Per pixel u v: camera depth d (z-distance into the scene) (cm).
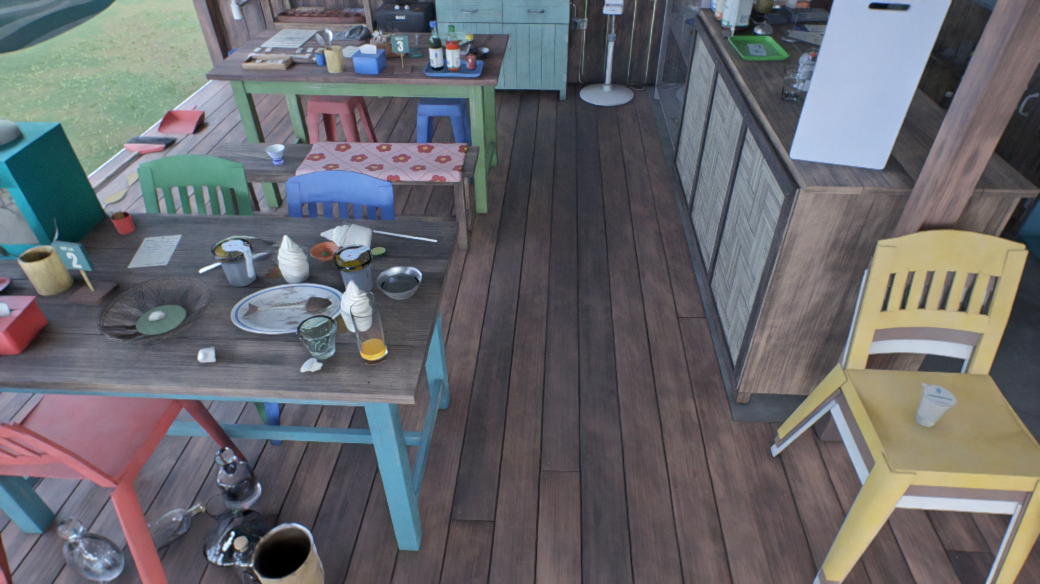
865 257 186.1
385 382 137.4
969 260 158.1
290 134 412.2
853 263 187.7
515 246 308.9
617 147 395.4
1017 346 251.9
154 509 195.9
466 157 288.7
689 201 309.2
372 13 450.0
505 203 341.6
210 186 215.1
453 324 263.3
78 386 138.5
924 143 189.2
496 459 209.7
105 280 166.8
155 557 166.3
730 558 182.5
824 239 183.1
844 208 176.4
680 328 261.1
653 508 195.1
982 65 139.3
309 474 205.4
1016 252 155.3
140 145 392.1
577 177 364.6
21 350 144.7
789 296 196.8
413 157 288.3
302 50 316.0
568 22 421.2
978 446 150.8
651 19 452.0
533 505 196.1
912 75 160.4
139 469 161.8
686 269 293.4
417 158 287.5
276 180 286.8
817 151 178.6
